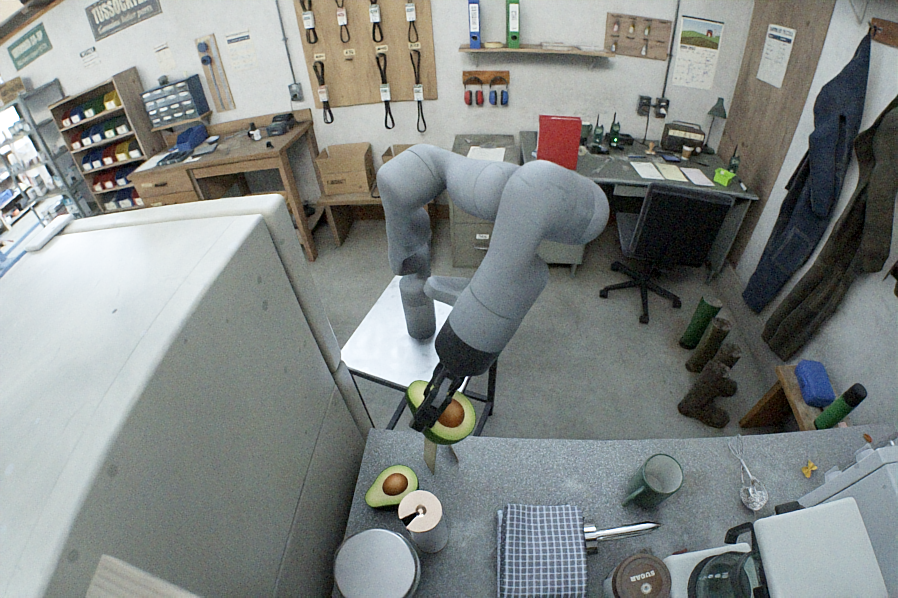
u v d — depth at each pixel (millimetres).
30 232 3920
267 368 472
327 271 2693
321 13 1963
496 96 2219
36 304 367
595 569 577
